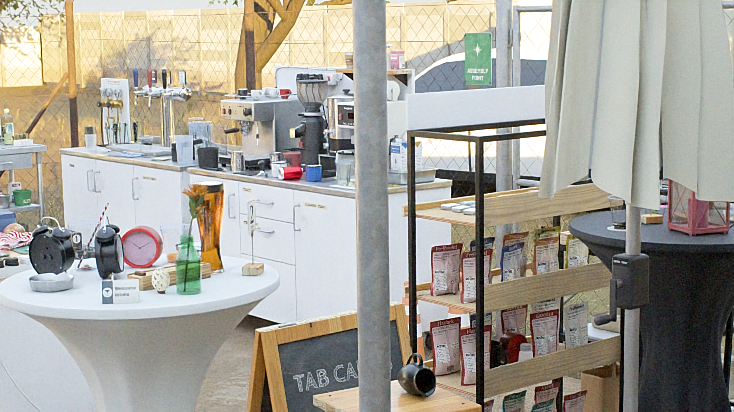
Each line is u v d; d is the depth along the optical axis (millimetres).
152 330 3004
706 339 3917
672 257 3685
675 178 3128
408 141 4238
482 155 3997
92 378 3262
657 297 3900
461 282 4532
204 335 3160
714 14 3118
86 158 8293
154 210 7693
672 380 3927
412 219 4270
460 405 3262
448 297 4291
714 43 3122
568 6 3182
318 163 7092
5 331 4971
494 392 4163
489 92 4458
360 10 1576
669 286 3833
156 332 3023
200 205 3094
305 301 6605
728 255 3654
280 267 6746
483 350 4090
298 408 3734
